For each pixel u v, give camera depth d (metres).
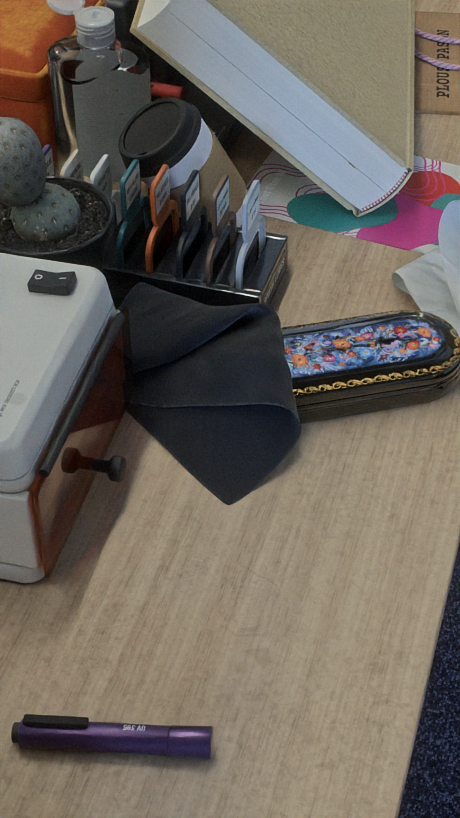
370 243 1.055
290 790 0.711
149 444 0.896
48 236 0.898
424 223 1.073
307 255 1.044
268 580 0.813
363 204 1.074
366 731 0.737
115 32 1.070
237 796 0.709
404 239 1.058
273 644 0.779
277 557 0.826
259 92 1.017
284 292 1.011
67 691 0.756
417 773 1.555
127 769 0.721
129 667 0.768
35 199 0.888
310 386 0.895
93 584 0.811
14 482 0.750
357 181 1.060
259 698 0.752
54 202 0.895
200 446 0.886
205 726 0.722
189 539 0.836
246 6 0.999
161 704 0.750
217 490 0.864
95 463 0.846
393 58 1.137
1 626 0.789
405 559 0.824
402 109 1.093
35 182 0.873
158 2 1.001
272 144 1.042
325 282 1.020
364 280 1.021
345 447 0.894
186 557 0.826
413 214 1.082
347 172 1.056
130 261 0.990
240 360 0.901
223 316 0.925
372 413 0.917
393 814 0.701
